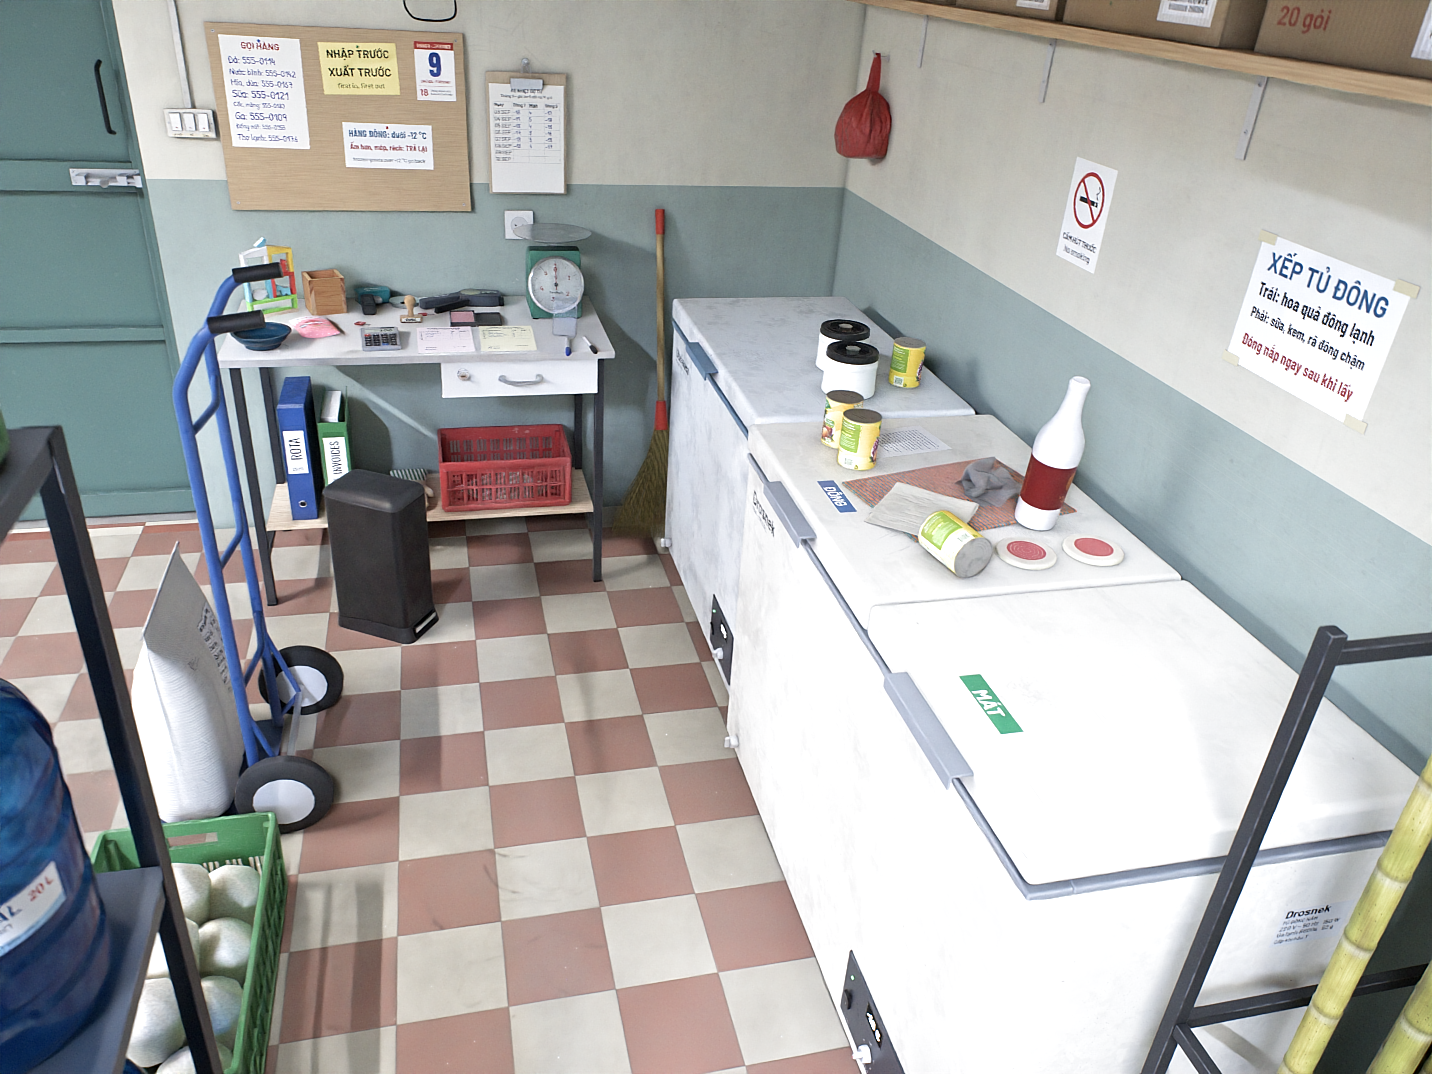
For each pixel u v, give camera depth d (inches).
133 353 129.94
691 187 130.27
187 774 89.46
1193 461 75.15
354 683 111.19
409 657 115.70
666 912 87.41
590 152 125.57
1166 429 77.74
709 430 110.26
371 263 125.86
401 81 116.96
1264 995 54.23
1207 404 73.42
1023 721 56.70
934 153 110.42
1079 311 87.31
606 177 127.37
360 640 117.89
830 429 85.76
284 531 137.63
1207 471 73.83
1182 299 75.20
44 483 43.16
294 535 136.96
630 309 135.88
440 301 125.31
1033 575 70.27
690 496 120.85
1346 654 42.22
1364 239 60.25
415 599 117.20
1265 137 66.86
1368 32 44.73
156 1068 73.21
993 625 64.71
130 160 119.99
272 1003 77.41
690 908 87.92
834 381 97.59
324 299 120.31
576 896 88.32
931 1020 61.36
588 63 120.89
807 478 81.14
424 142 120.43
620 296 134.77
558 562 134.90
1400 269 58.14
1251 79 67.69
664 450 138.38
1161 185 76.60
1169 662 62.34
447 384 114.38
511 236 127.73
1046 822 50.13
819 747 77.62
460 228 126.29
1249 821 46.46
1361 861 54.80
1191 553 75.96
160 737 87.33
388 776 99.43
